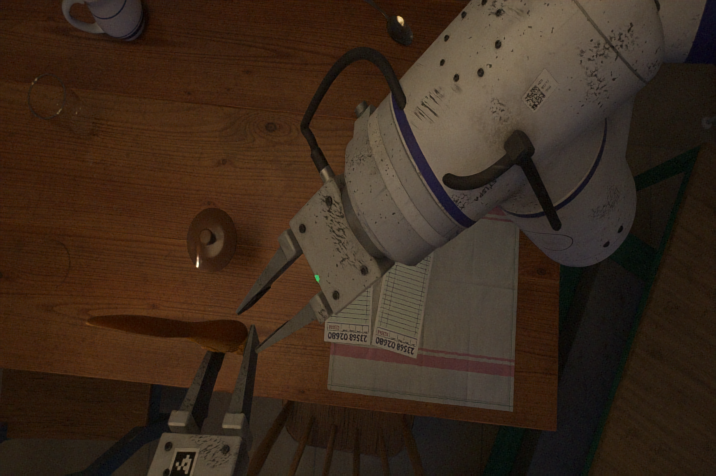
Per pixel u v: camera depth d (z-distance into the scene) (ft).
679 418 2.864
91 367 2.527
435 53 0.881
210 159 2.656
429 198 0.900
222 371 2.523
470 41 0.816
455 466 4.852
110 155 2.659
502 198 0.932
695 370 2.896
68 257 2.594
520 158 0.791
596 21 0.708
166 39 2.738
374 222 0.961
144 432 3.453
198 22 2.749
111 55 2.727
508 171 0.858
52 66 2.719
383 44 2.732
